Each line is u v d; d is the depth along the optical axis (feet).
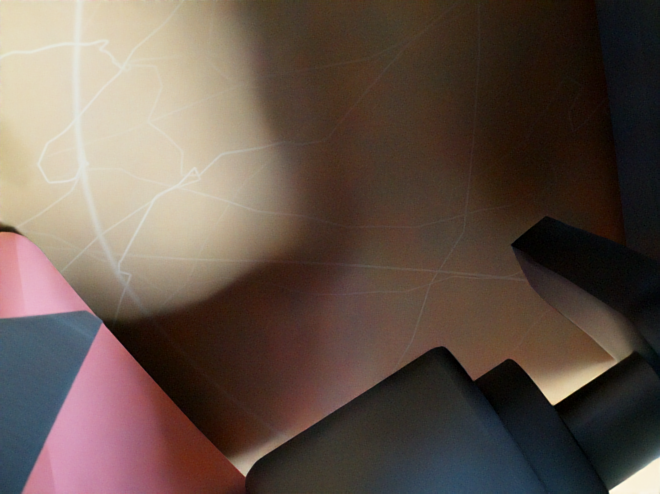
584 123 0.440
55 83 0.372
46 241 0.403
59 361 0.213
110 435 0.313
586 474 0.319
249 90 0.394
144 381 0.369
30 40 0.362
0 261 0.362
